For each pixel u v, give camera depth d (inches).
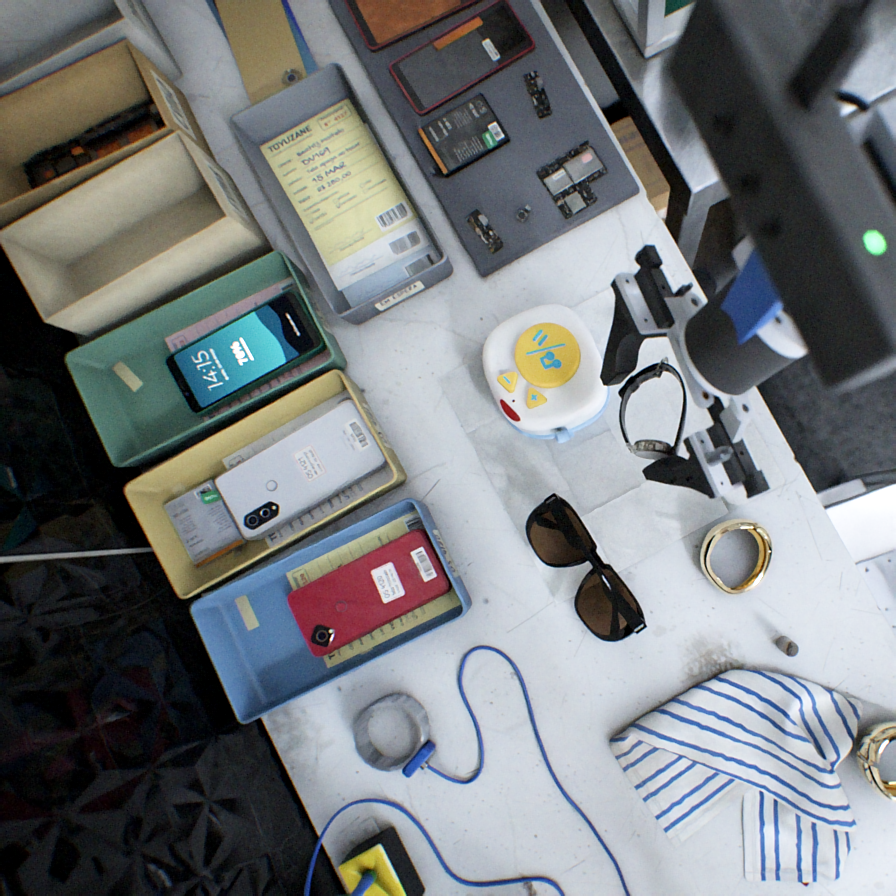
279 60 17.70
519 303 17.42
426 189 17.64
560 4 31.68
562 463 17.04
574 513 16.42
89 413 16.02
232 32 17.76
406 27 17.55
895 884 16.34
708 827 16.44
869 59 17.78
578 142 17.41
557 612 16.83
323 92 17.24
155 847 12.20
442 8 17.59
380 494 16.60
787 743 15.53
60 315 15.39
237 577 16.90
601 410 16.79
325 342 16.15
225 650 16.10
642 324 10.77
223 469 16.94
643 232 17.55
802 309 5.18
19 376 14.94
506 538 16.97
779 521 16.99
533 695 16.68
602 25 17.85
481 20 17.57
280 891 14.47
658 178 38.37
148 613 14.95
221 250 16.37
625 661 16.74
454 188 17.32
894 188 6.27
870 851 16.40
